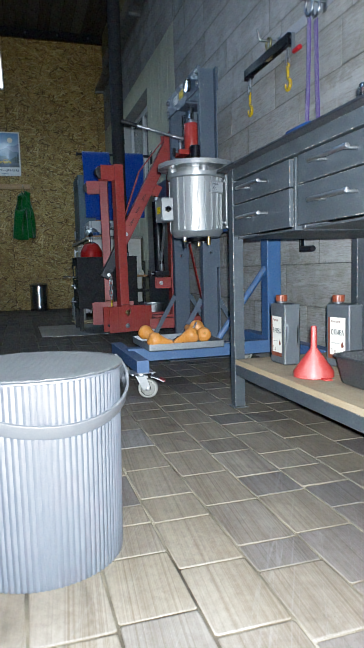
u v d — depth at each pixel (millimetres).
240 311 1955
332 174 1375
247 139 3138
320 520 1090
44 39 7435
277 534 1036
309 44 2283
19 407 825
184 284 3601
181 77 4259
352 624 770
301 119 2543
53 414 841
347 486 1253
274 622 780
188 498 1209
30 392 826
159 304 4653
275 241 2531
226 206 2370
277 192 1583
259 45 2921
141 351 2396
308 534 1032
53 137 7622
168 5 4488
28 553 854
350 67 2161
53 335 4454
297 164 1510
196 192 2319
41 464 843
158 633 761
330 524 1072
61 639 753
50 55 7513
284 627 767
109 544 940
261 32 2893
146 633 762
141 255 5969
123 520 1110
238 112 3240
